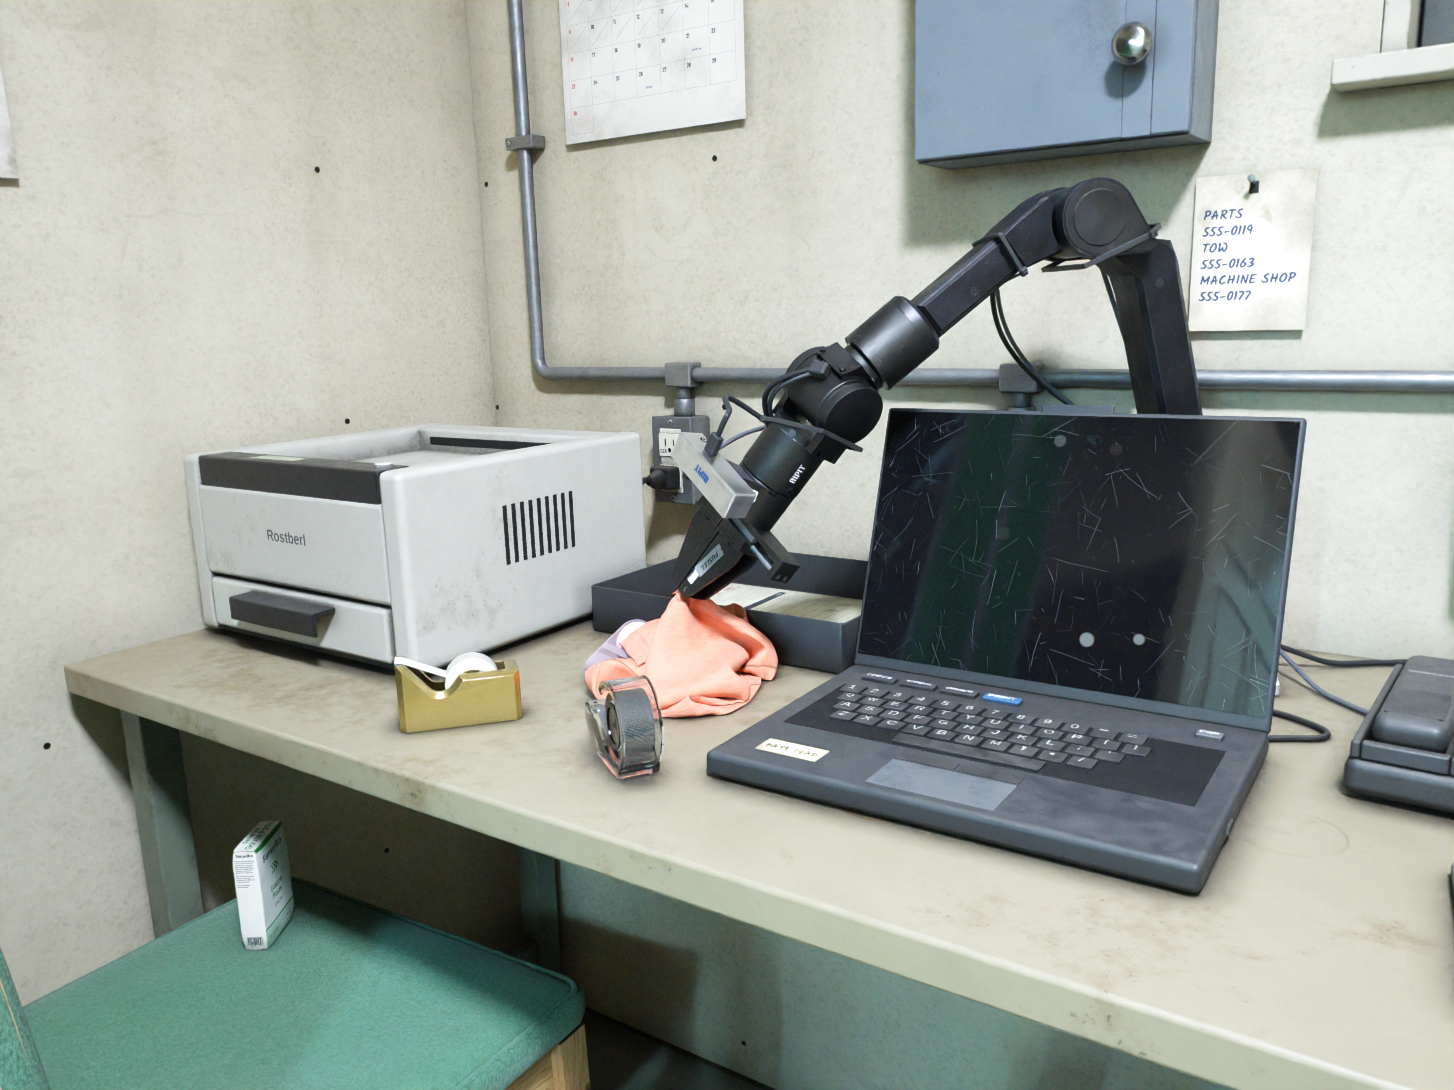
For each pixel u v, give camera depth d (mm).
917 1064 1423
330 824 1469
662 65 1349
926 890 651
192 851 1216
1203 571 851
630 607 1166
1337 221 989
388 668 1097
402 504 1010
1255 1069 512
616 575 1265
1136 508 884
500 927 1749
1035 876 663
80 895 1210
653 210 1409
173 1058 948
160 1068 936
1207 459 860
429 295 1521
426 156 1495
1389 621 1025
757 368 1343
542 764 851
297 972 1060
